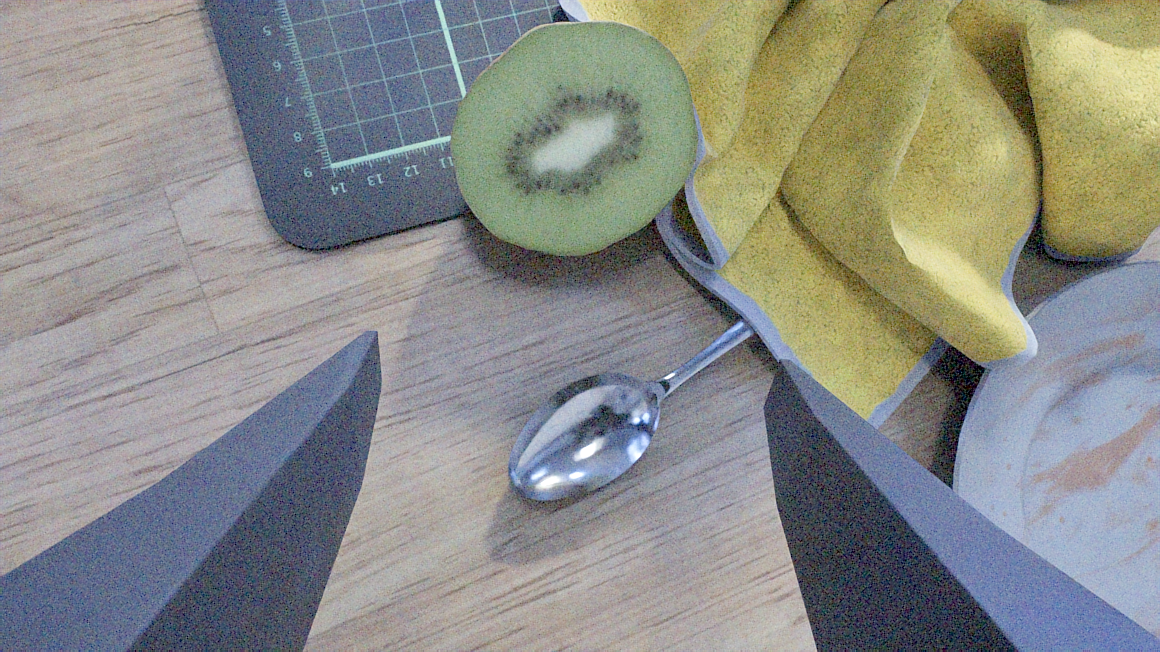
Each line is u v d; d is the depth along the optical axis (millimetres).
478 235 199
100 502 182
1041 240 224
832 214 191
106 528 63
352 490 95
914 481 80
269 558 73
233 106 192
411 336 195
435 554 193
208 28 192
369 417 100
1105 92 183
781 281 202
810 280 205
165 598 56
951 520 75
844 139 191
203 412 187
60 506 181
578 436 198
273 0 192
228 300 189
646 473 203
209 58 192
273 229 192
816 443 92
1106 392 219
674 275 207
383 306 195
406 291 196
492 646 194
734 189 197
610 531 200
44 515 180
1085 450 217
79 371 183
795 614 207
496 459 197
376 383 103
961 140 188
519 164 168
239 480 70
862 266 194
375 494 192
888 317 211
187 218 189
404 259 196
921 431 215
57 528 181
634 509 202
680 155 169
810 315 203
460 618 193
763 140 196
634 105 163
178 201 189
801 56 189
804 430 95
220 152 191
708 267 194
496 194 171
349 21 195
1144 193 192
